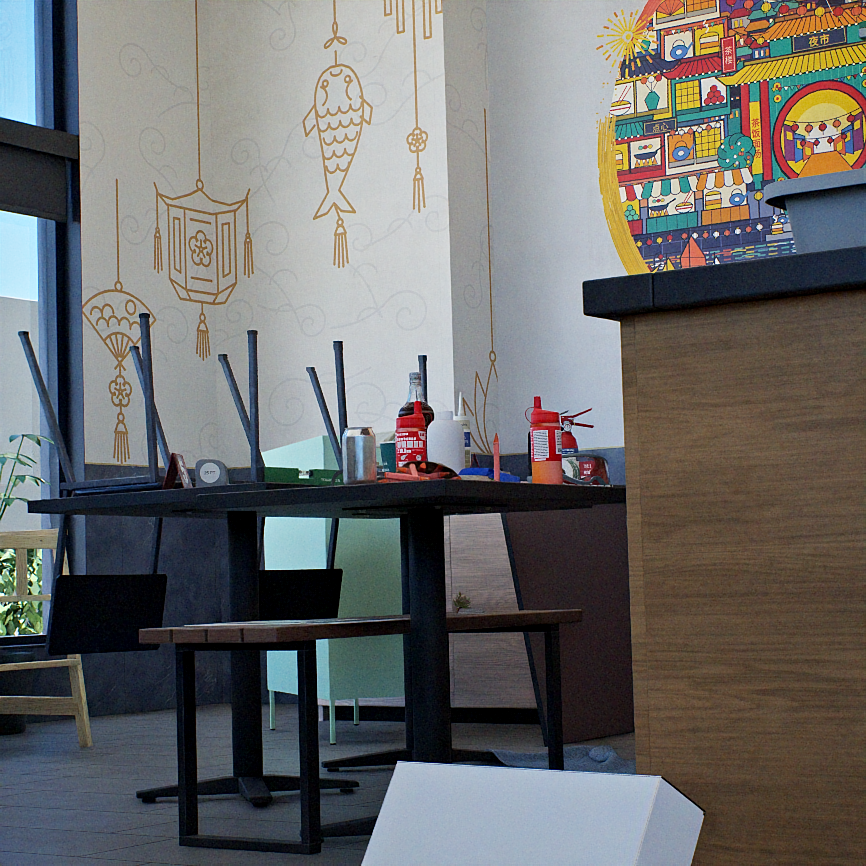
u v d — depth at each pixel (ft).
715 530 6.988
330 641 21.093
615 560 22.155
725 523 6.967
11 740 23.037
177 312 28.943
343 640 21.142
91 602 16.832
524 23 28.119
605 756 17.775
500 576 23.277
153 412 15.933
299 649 12.725
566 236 27.570
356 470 12.449
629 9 27.158
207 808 15.410
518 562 20.417
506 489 12.528
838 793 6.686
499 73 28.322
